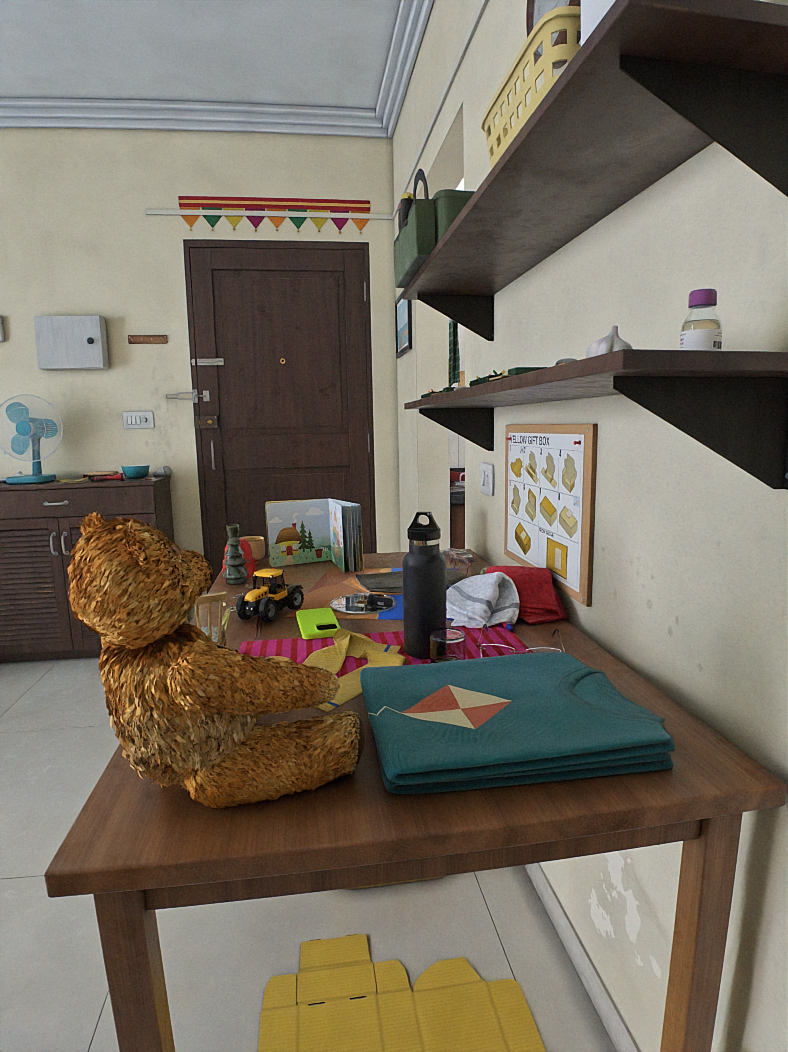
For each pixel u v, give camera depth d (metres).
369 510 3.444
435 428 2.819
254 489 3.329
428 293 1.566
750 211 0.666
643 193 0.877
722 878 0.666
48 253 2.973
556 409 1.234
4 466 3.106
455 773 0.617
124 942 0.567
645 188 0.866
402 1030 1.098
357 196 3.155
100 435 3.155
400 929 1.340
